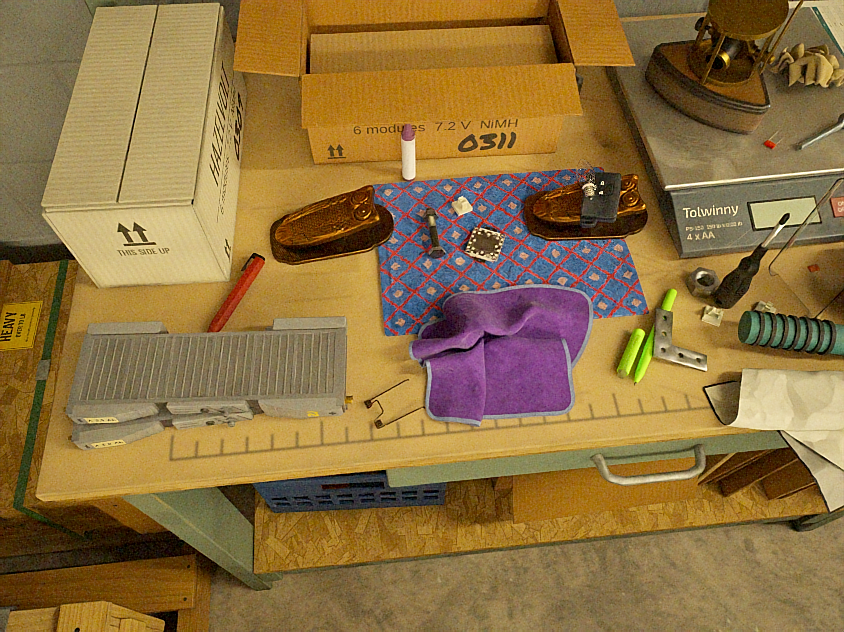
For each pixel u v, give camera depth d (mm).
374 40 816
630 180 786
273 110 913
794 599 1400
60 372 713
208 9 797
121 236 687
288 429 681
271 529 1274
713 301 761
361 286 769
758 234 774
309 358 679
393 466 679
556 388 702
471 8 846
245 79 944
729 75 799
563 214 784
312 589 1407
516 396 698
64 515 1209
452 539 1266
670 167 786
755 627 1373
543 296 755
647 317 750
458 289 762
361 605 1391
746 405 672
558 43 813
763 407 674
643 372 704
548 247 792
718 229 773
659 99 844
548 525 1280
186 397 656
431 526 1278
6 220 1314
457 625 1373
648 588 1410
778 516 1291
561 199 797
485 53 805
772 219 777
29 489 1091
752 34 729
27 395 1175
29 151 1170
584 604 1394
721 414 690
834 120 826
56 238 1377
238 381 666
